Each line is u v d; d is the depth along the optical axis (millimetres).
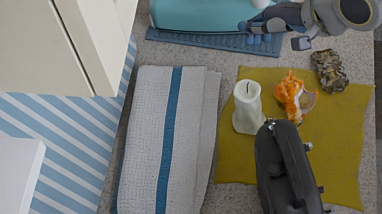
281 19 842
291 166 777
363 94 1061
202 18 1120
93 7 428
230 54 1136
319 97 1068
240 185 999
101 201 1010
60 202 925
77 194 958
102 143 1027
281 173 812
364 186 976
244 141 1039
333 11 754
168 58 1146
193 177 990
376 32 2225
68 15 410
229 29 1138
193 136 1030
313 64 1106
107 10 462
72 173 956
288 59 1117
